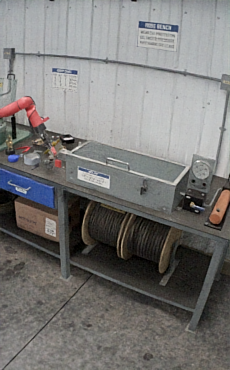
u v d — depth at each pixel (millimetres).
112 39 2325
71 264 2732
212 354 1983
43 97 2838
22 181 2298
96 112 2659
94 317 2263
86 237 2465
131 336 2129
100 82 2530
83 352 1991
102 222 2369
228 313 2307
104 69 2466
